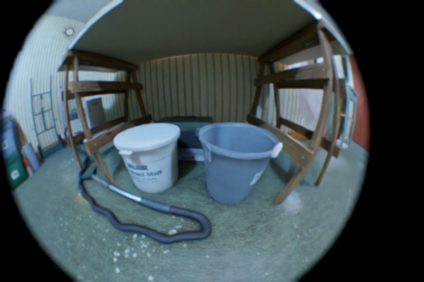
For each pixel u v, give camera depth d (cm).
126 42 39.1
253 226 21.7
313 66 12.3
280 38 25.1
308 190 22.7
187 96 88.0
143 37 39.0
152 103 96.1
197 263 13.6
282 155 57.4
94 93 55.5
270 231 17.0
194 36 43.8
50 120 65.4
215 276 8.4
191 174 53.9
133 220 27.1
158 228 25.5
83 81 31.9
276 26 18.2
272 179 40.1
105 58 45.3
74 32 52.2
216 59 72.4
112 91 73.7
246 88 75.3
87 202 28.1
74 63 25.3
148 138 38.4
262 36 30.8
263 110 77.5
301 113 65.8
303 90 57.5
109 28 22.3
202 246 19.1
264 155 20.7
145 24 28.3
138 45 46.5
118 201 34.3
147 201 33.2
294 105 66.4
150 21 26.9
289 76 27.8
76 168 49.4
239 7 16.4
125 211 30.2
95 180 41.7
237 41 43.9
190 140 66.5
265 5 10.1
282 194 24.6
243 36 36.8
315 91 50.7
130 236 20.5
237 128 46.4
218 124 47.6
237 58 68.1
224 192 31.2
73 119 78.6
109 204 31.5
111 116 112.0
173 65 80.8
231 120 87.1
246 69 69.7
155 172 37.4
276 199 26.6
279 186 34.2
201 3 18.0
